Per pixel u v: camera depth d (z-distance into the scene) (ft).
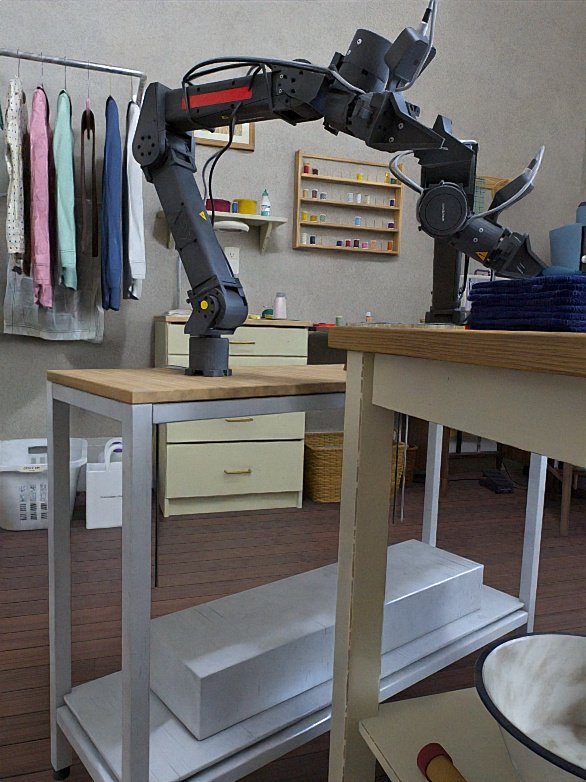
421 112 9.695
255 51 8.773
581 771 1.949
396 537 7.208
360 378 2.540
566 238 9.743
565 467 7.430
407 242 9.888
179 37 8.428
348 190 9.466
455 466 10.612
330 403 2.928
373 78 2.473
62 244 6.664
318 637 3.309
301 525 7.527
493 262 2.889
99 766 2.767
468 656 4.619
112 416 2.421
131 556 2.335
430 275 10.090
